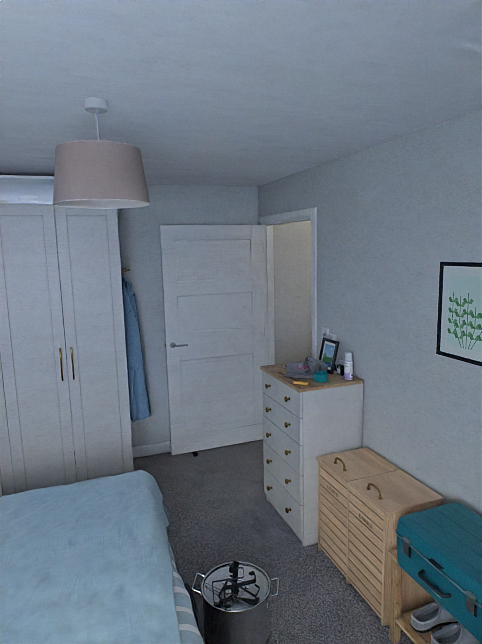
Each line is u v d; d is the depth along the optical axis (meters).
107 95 1.638
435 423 2.290
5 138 2.215
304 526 2.797
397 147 2.397
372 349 2.731
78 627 1.409
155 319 3.993
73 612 1.468
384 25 1.165
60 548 1.790
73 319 3.180
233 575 2.109
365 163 2.659
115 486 2.240
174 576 1.699
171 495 3.444
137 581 1.593
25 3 1.022
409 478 2.422
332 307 3.117
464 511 2.009
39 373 3.158
